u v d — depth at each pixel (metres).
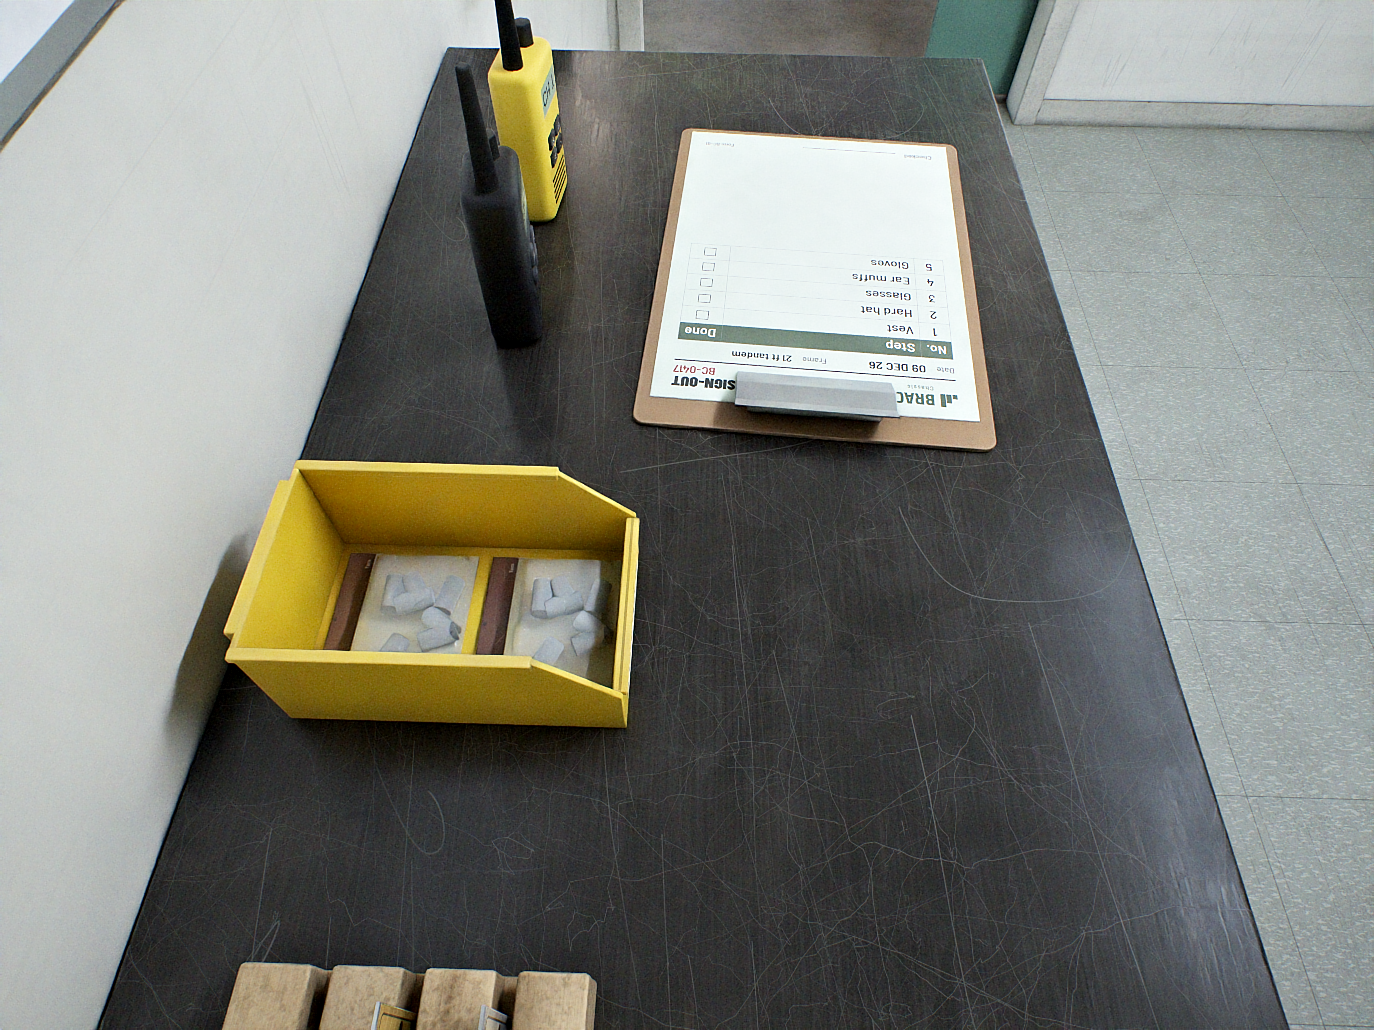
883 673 0.448
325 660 0.369
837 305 0.599
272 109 0.487
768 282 0.612
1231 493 1.624
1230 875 0.393
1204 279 1.965
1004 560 0.487
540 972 0.340
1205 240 2.044
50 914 0.333
